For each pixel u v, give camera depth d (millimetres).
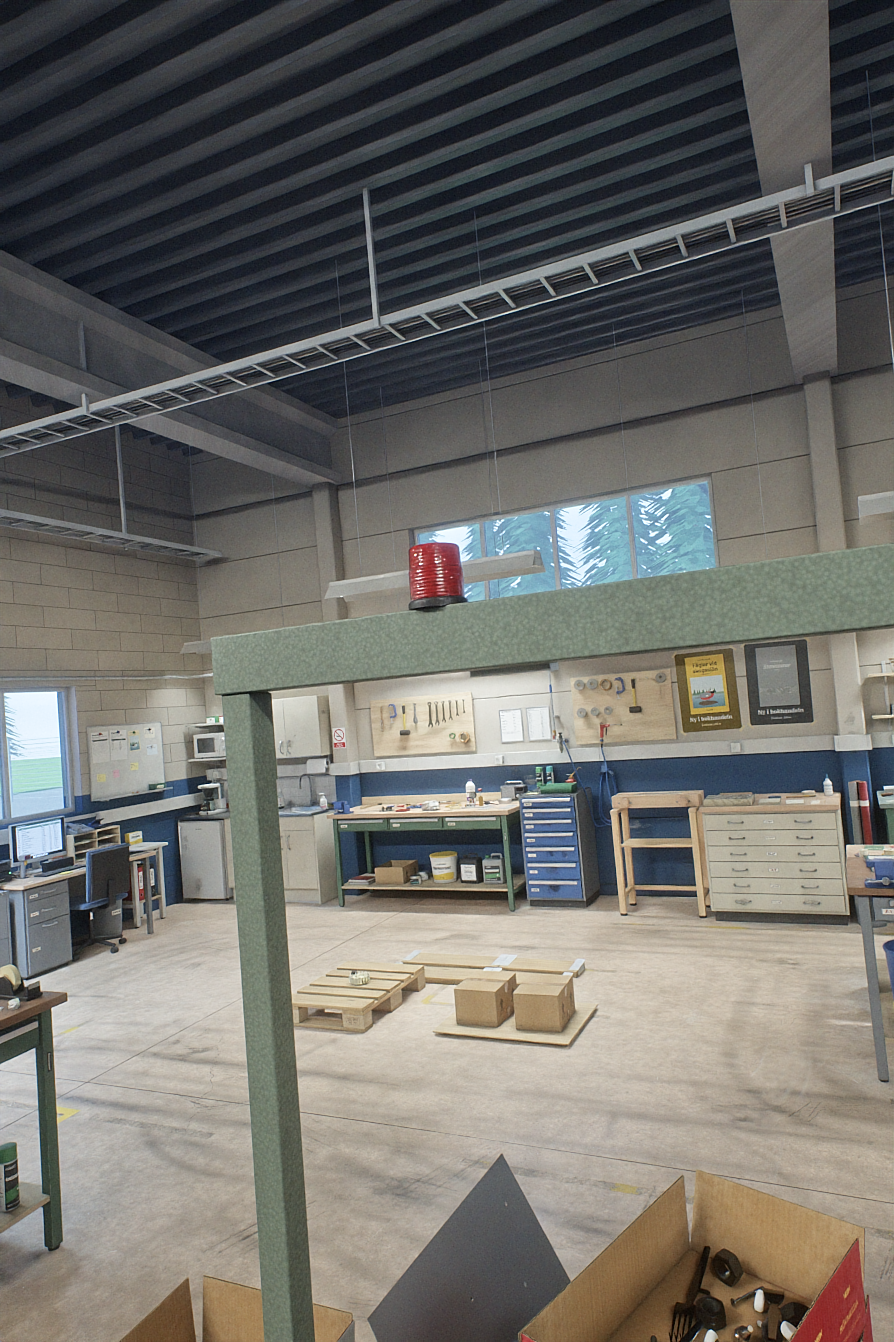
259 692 1096
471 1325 1203
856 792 6597
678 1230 1279
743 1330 1104
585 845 7591
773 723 7275
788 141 3957
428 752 8609
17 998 3127
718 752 7401
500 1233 1344
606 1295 1137
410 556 979
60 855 7595
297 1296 1057
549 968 5759
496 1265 1300
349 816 8211
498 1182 1407
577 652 892
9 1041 3069
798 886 6431
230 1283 1693
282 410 8313
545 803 7581
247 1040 1074
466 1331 1191
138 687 8958
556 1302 1062
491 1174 1405
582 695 7939
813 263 5131
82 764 8226
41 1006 3150
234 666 1080
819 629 795
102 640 8585
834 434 6912
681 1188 1295
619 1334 1139
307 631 1034
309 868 8554
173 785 9282
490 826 7640
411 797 8695
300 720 8905
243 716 1078
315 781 9208
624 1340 1128
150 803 8874
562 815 7515
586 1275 1109
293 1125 1078
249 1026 1073
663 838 7319
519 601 919
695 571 842
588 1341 1102
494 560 5373
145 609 9151
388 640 987
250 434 7891
